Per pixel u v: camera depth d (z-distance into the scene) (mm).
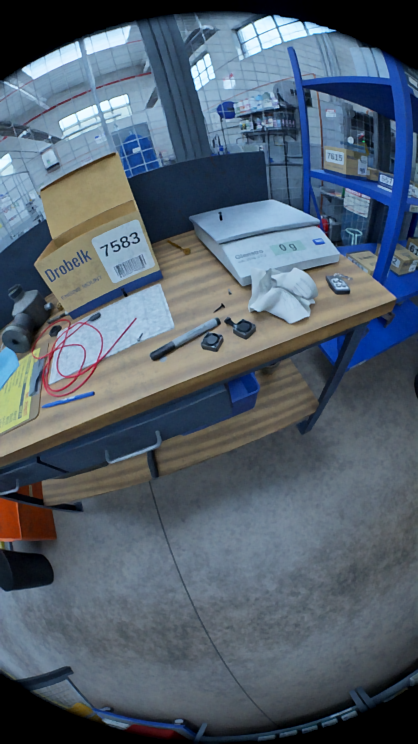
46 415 367
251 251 442
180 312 450
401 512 794
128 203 485
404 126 143
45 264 376
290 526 910
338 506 912
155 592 787
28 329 483
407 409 1085
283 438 1160
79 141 3221
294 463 1078
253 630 613
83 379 398
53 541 952
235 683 366
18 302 471
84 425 354
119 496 1106
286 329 383
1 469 418
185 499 1063
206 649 558
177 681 384
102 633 594
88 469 876
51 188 390
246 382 993
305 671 357
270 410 963
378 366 1279
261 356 380
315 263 452
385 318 1092
